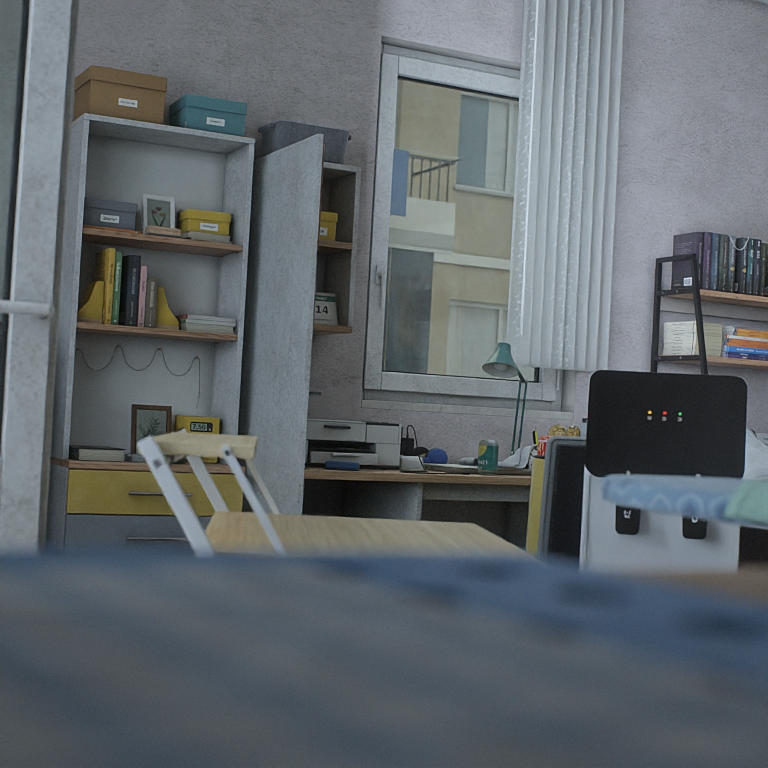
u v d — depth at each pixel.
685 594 0.421
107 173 4.272
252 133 4.519
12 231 1.962
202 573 0.393
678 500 1.299
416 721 0.216
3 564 0.402
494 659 0.277
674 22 5.339
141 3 4.342
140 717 0.208
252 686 0.237
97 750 0.187
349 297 4.424
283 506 4.001
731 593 0.497
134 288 4.110
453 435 4.877
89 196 4.246
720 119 5.447
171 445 1.651
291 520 2.177
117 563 0.422
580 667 0.272
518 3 5.002
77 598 0.330
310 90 4.616
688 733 0.218
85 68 4.259
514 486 4.366
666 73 5.320
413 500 4.155
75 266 3.997
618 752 0.202
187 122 4.169
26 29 1.970
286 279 4.091
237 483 4.142
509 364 4.568
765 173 5.557
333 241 4.394
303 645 0.282
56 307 2.030
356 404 4.698
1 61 4.139
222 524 2.029
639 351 5.259
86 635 0.279
